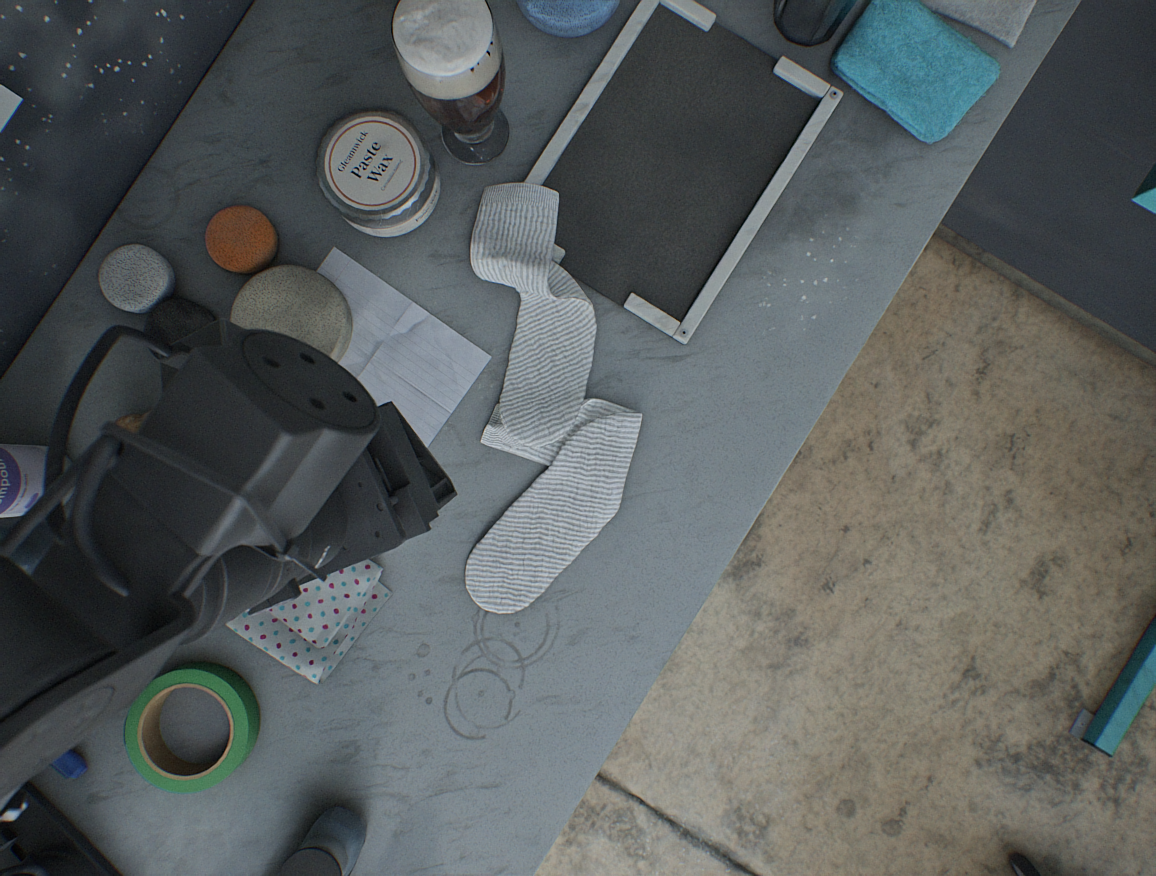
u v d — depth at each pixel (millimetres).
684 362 640
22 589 206
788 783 1511
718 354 640
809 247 643
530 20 646
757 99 645
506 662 631
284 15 653
